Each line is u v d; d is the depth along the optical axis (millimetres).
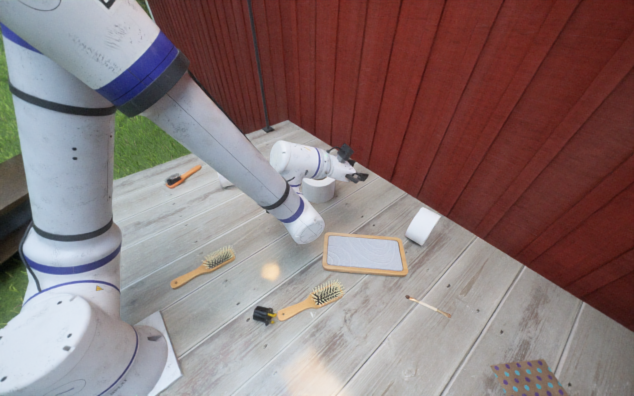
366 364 634
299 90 1539
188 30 2654
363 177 822
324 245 877
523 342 674
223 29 2006
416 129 1019
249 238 930
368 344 668
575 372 624
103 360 460
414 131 1031
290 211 579
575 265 788
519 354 652
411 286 792
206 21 2196
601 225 693
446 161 978
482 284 798
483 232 976
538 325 706
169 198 1090
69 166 394
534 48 630
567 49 595
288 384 603
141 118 3308
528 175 767
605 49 551
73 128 367
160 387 585
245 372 620
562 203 741
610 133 602
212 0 1901
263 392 591
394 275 801
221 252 860
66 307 446
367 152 1296
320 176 736
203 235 939
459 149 915
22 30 217
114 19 236
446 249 898
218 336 681
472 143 869
